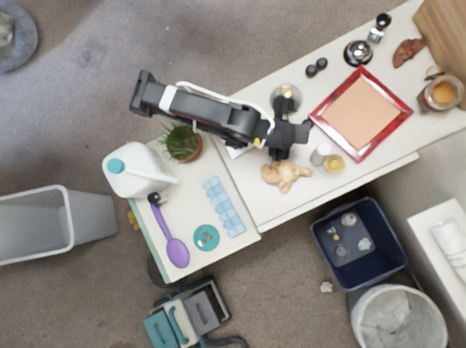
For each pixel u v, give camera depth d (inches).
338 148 42.37
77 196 68.85
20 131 88.41
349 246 75.83
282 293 77.13
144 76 31.83
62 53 88.50
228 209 46.49
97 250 83.45
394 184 54.77
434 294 64.18
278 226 78.30
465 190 35.23
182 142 45.46
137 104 31.74
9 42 84.64
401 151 41.41
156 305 77.64
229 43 82.98
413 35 42.22
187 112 31.75
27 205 75.12
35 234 76.46
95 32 87.74
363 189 73.40
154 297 80.81
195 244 47.50
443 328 58.01
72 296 83.41
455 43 36.92
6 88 89.81
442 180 38.83
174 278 47.81
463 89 36.84
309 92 43.34
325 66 42.22
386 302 73.38
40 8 90.21
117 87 85.89
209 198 48.00
